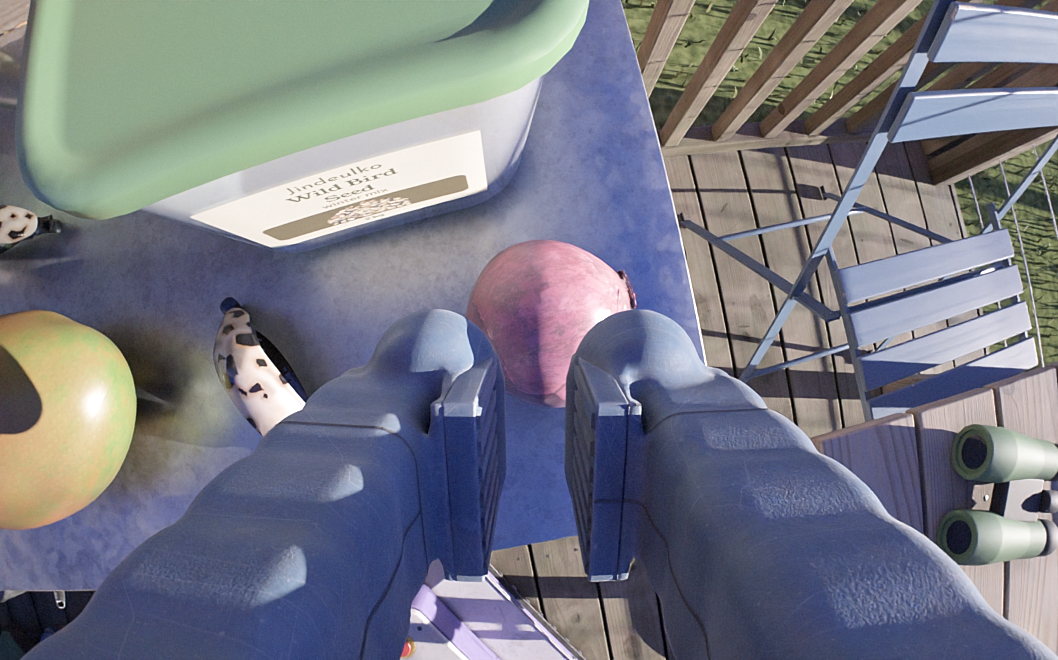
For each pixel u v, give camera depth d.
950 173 1.134
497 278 0.211
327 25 0.127
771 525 0.059
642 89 0.284
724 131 0.976
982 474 0.361
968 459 0.382
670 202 0.281
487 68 0.126
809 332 1.156
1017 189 0.642
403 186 0.209
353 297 0.268
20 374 0.172
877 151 0.500
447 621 0.895
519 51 0.127
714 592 0.060
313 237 0.242
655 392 0.104
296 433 0.081
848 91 0.869
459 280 0.272
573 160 0.279
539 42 0.127
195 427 0.258
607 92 0.283
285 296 0.266
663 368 0.108
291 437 0.080
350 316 0.267
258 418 0.218
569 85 0.281
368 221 0.244
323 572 0.051
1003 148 0.947
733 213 1.159
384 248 0.270
